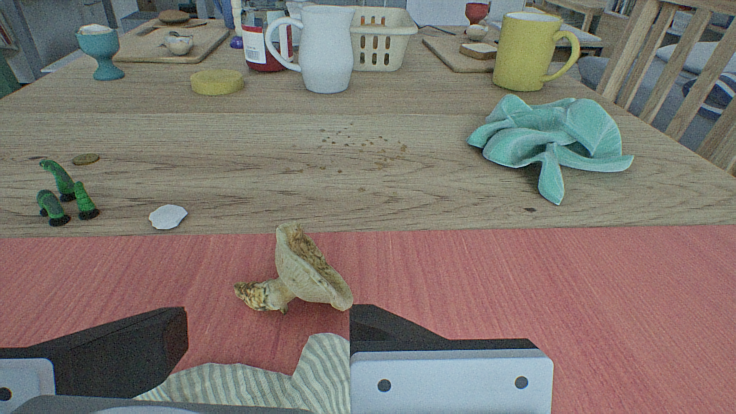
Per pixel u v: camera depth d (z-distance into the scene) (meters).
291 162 0.400
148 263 0.271
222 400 0.191
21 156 0.391
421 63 0.716
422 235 0.307
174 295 0.249
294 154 0.414
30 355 0.088
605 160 0.379
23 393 0.084
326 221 0.322
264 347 0.221
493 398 0.088
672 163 0.427
